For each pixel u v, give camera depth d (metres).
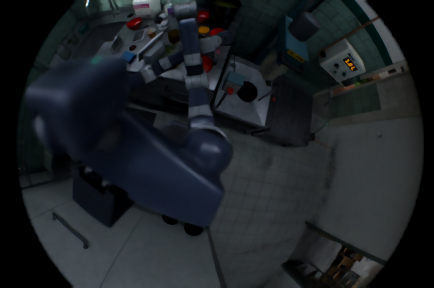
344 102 1.647
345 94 1.614
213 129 0.333
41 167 0.497
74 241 0.326
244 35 0.888
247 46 1.020
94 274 0.224
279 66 0.692
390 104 0.636
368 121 1.108
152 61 0.613
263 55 0.999
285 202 1.780
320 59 0.727
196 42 0.340
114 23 0.562
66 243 0.242
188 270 0.687
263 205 1.706
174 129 1.267
